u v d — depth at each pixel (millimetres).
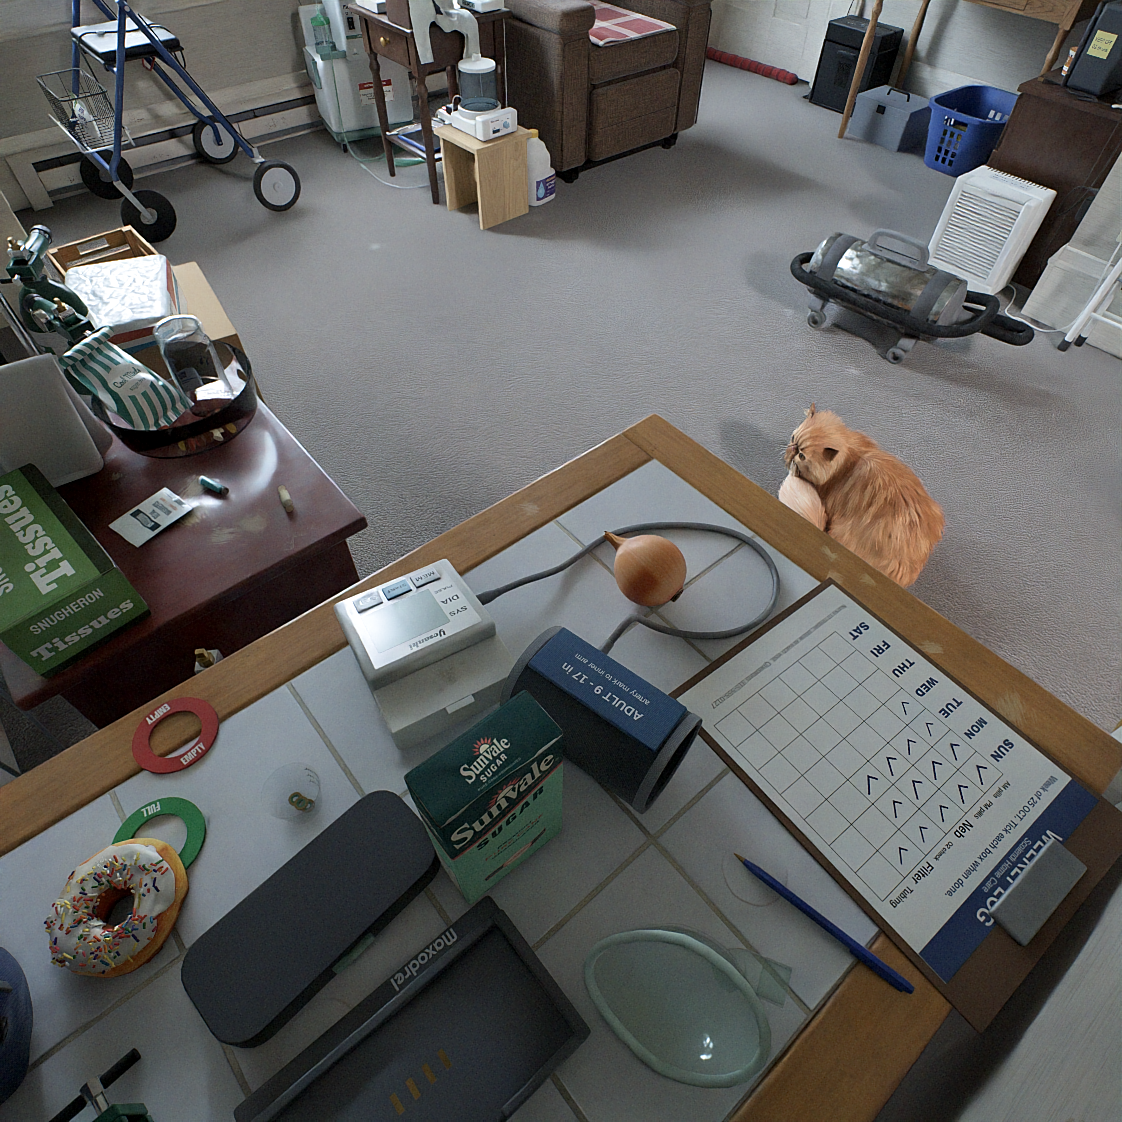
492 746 411
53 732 1396
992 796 572
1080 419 2061
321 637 664
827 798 569
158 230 2609
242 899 519
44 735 1392
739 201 2926
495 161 2588
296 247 2631
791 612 686
